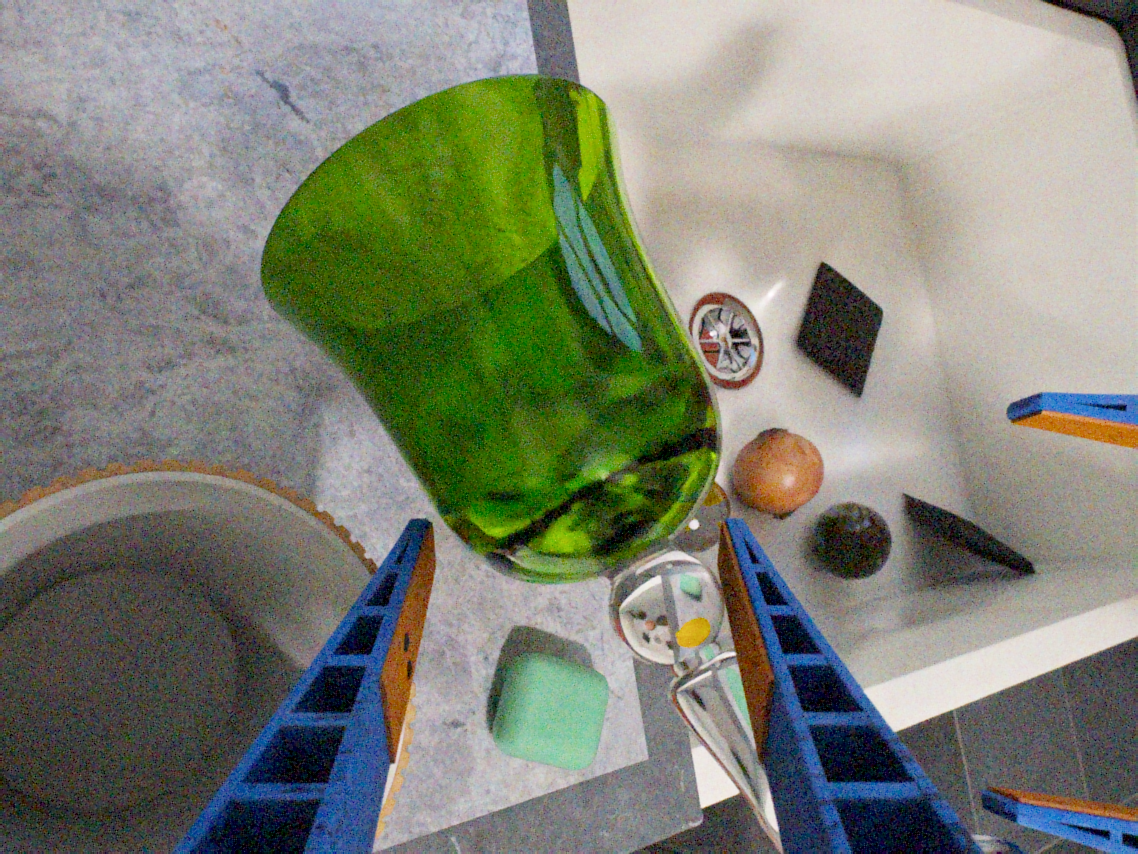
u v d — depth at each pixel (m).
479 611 0.333
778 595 0.173
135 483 0.180
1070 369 0.844
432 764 0.313
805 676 0.153
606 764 0.350
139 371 0.286
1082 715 2.072
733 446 0.785
